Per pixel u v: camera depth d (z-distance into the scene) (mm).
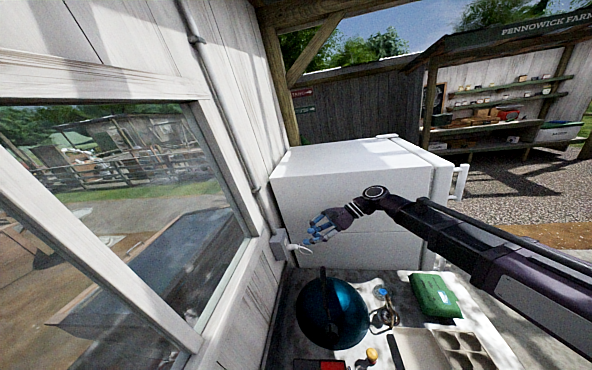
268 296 630
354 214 530
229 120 508
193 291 982
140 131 12718
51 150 5585
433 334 551
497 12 14584
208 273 1106
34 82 173
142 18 312
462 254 323
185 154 4770
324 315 581
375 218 758
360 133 4782
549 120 3281
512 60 3045
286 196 764
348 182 690
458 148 3244
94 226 3261
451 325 590
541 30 1952
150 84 290
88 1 239
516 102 3325
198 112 411
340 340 561
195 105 404
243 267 486
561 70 2980
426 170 624
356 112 4538
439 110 3546
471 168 3192
